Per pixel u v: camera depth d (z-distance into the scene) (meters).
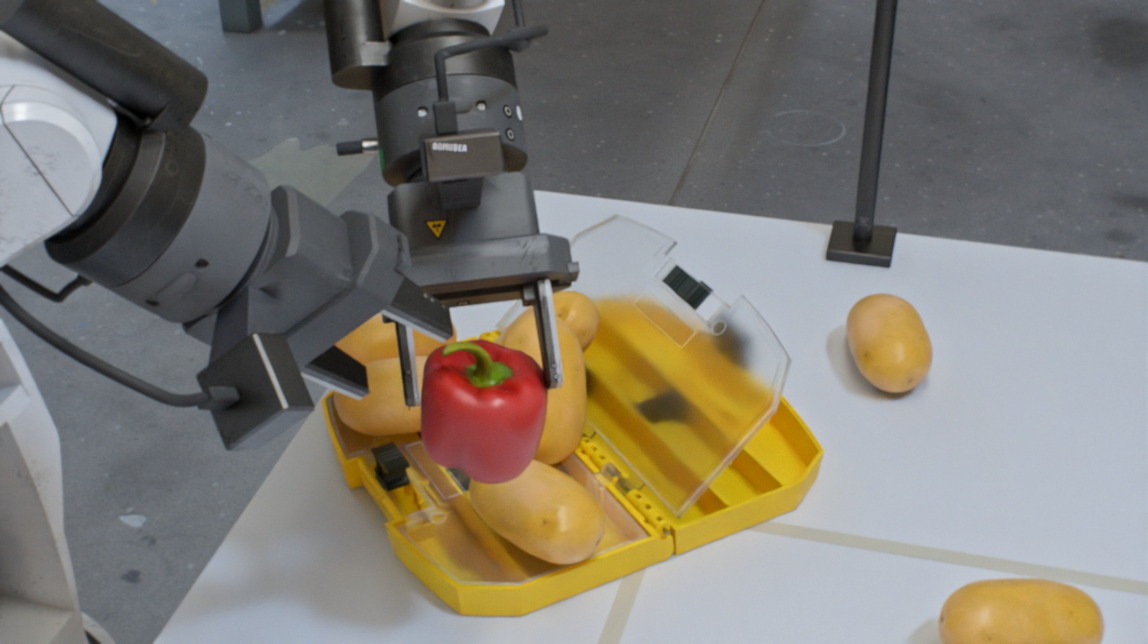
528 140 3.277
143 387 0.692
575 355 1.134
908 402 1.259
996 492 1.162
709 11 3.876
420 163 0.914
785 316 1.368
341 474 1.185
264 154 3.230
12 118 0.641
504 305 1.386
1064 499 1.155
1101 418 1.239
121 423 2.447
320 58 3.646
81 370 2.571
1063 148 3.230
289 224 0.770
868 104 1.381
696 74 3.555
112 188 0.705
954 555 1.103
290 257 0.761
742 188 3.091
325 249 0.778
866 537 1.120
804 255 1.456
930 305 1.382
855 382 1.283
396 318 0.825
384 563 1.101
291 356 0.742
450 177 0.834
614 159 3.201
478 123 0.904
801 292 1.401
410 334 0.896
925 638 1.035
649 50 3.673
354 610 1.061
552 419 1.120
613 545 1.112
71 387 2.531
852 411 1.249
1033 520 1.135
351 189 3.098
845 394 1.269
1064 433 1.223
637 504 1.103
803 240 1.480
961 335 1.341
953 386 1.277
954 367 1.300
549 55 3.652
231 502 2.283
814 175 3.136
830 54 3.646
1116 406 1.253
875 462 1.194
